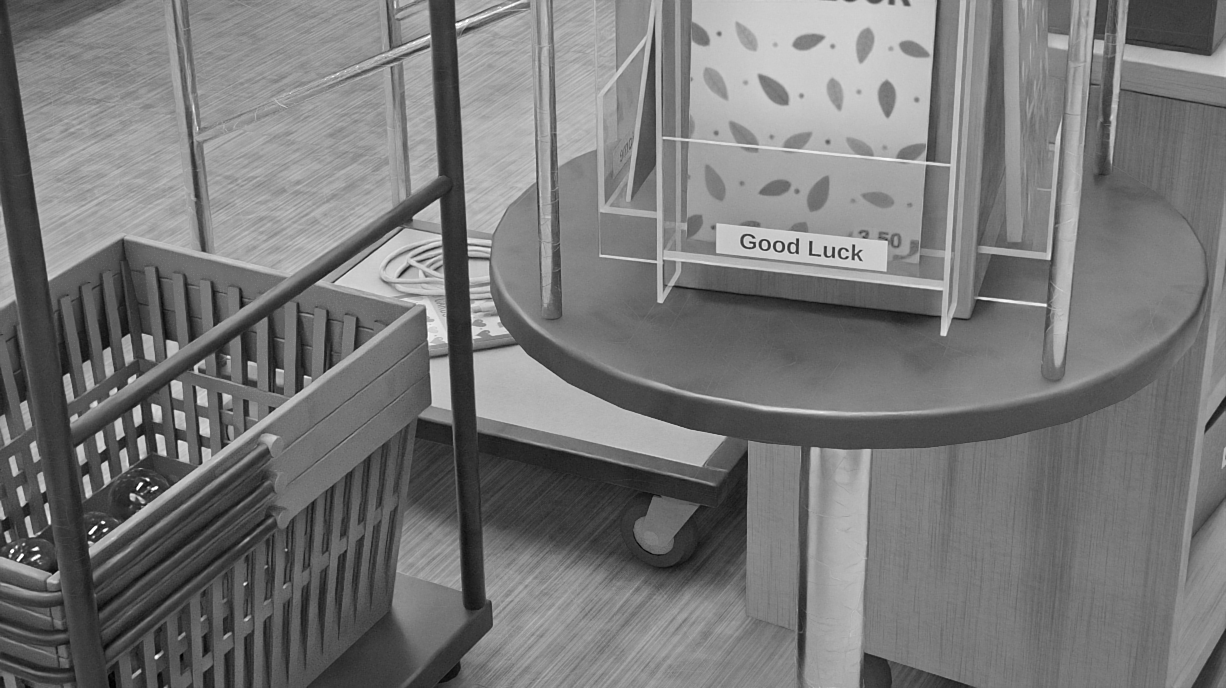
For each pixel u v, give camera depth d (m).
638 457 1.957
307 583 1.729
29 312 1.291
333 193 2.787
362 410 1.697
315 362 1.810
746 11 1.134
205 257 1.835
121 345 1.883
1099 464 1.555
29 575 1.421
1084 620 1.617
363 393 1.693
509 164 2.860
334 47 3.256
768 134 1.155
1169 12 1.420
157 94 3.100
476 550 1.839
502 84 3.112
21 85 3.140
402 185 2.378
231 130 1.990
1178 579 1.562
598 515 2.107
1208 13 1.408
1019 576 1.630
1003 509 1.613
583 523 2.095
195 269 1.845
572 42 3.258
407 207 1.635
